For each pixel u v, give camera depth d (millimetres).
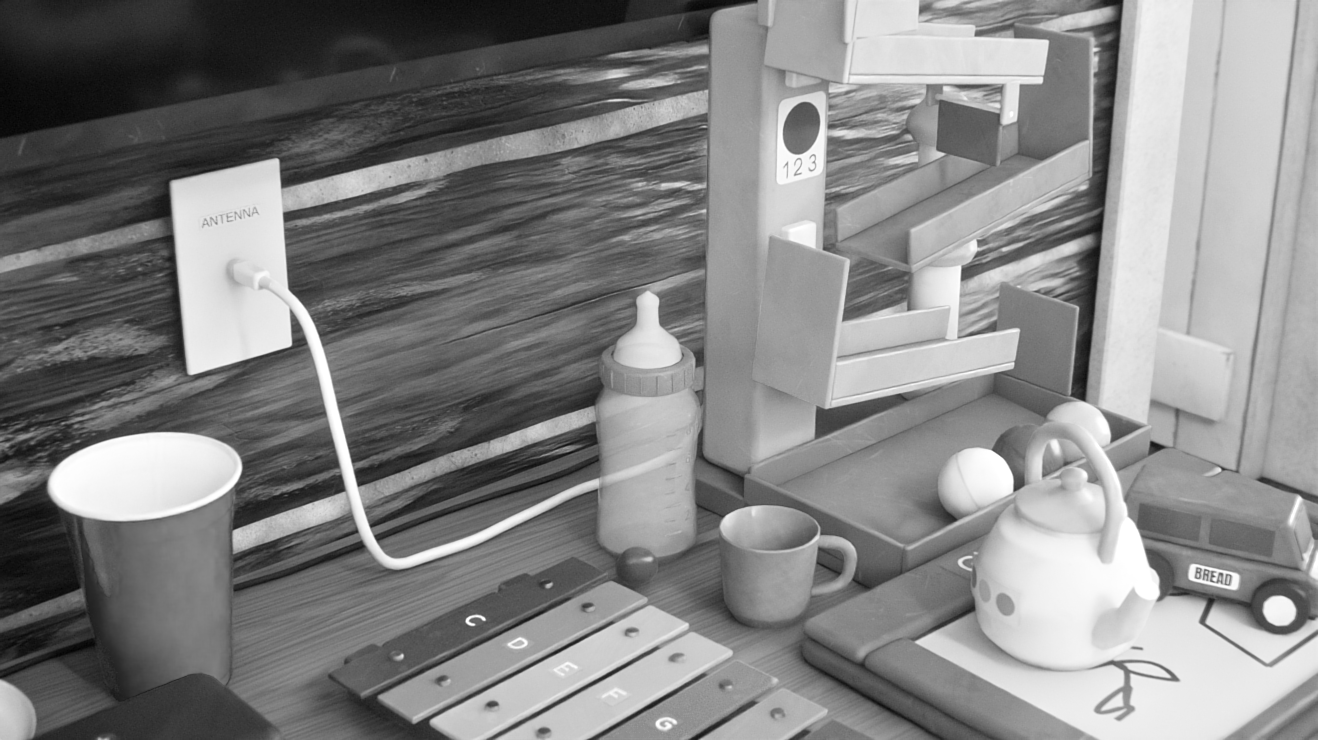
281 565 1017
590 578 945
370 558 1027
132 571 831
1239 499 935
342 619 961
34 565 960
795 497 1027
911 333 1120
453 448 1164
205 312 983
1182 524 936
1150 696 865
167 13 769
